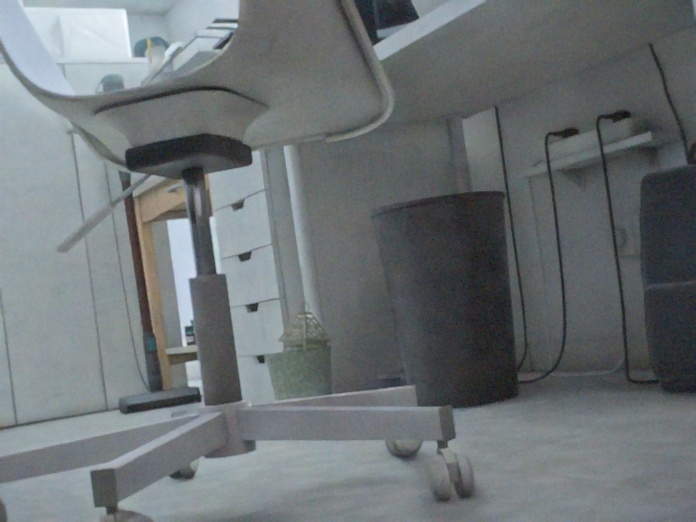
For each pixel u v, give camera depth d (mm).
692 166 1730
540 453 1342
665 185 1748
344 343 2579
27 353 3364
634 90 2258
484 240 2036
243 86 1250
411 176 2728
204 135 1246
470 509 1051
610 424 1516
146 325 3309
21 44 1351
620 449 1286
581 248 2458
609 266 2381
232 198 2704
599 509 969
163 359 3483
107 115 1258
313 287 2459
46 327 3401
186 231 4849
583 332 2482
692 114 2123
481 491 1139
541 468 1230
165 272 3615
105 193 3544
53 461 1287
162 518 1251
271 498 1285
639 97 2247
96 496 1001
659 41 2181
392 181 2698
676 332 1684
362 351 2601
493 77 2297
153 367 3283
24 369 3354
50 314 3412
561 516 962
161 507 1334
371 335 2618
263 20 1174
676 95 2155
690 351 1669
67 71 3528
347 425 1193
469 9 1729
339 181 2623
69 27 3576
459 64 2122
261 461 1648
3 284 3351
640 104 2246
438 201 2009
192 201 1311
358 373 2589
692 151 1781
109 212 1401
